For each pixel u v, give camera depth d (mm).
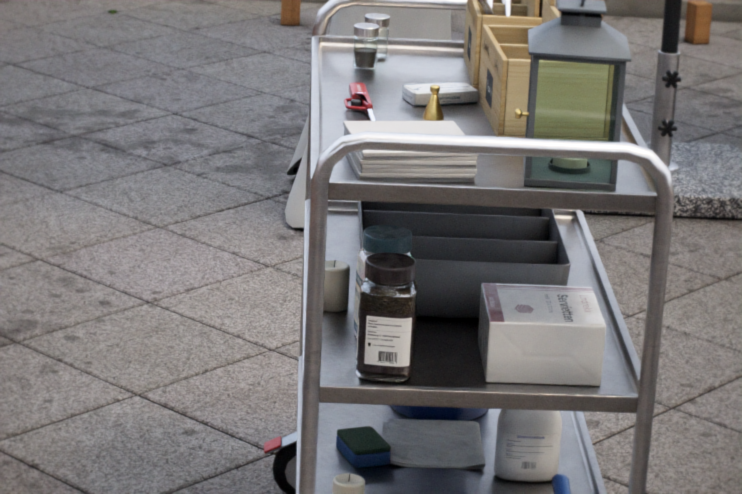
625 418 4555
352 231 3815
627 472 4291
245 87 7053
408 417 3809
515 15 3665
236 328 4952
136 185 5963
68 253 5389
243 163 6215
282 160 6262
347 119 3369
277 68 7305
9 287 5135
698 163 6204
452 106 3475
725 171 6140
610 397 3102
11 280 5182
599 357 3162
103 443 4302
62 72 7122
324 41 3836
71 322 4935
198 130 6528
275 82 7124
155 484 4133
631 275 5440
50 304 5039
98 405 4486
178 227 5630
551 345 3155
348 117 3380
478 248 3510
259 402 4544
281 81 7140
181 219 5694
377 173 3053
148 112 6692
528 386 3165
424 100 3465
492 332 3146
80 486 4105
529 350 3157
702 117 6970
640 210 3016
